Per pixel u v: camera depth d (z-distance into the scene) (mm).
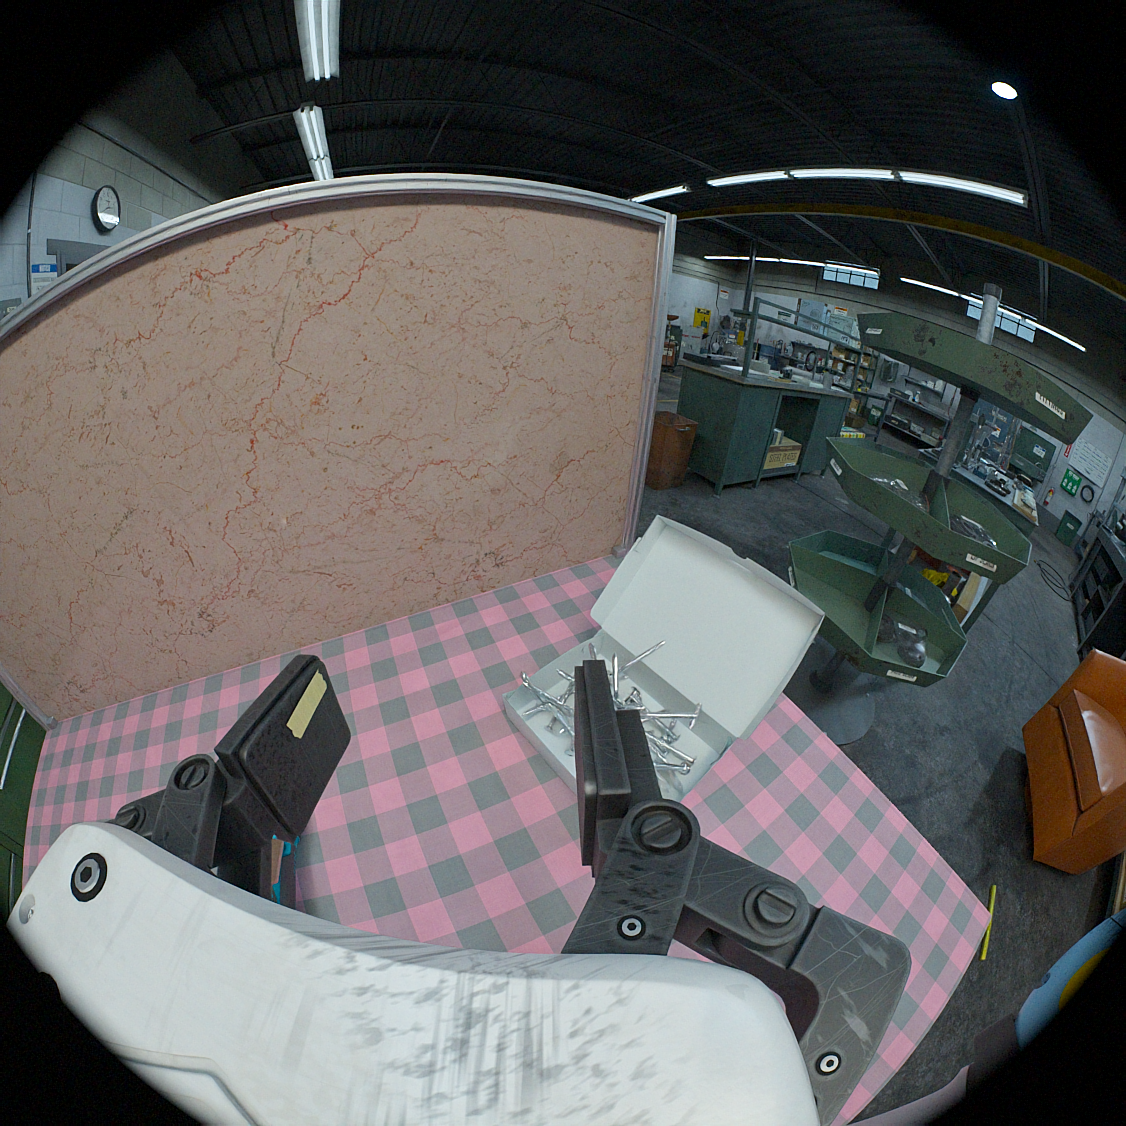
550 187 316
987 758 931
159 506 303
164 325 211
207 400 286
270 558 426
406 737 428
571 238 383
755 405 2326
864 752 1090
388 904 267
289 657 502
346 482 434
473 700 481
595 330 479
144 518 295
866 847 300
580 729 68
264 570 429
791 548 1242
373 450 431
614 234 401
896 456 1065
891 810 330
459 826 347
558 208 351
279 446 364
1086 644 1220
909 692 1286
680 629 446
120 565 293
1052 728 696
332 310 313
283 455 372
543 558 677
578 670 86
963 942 149
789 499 2787
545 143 3615
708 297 8841
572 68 1701
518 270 384
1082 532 2838
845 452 972
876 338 675
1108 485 2111
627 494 690
